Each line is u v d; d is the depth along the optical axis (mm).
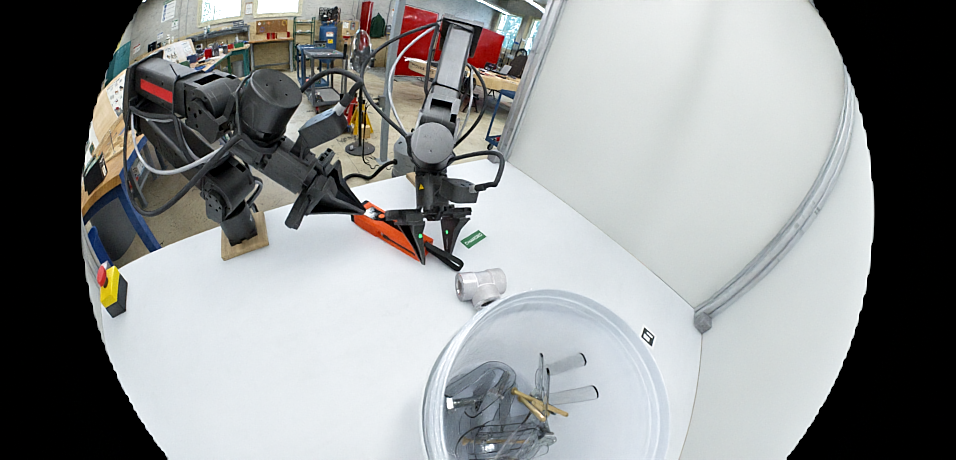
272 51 4079
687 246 471
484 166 749
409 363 264
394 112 360
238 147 181
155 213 114
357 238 396
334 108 215
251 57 3430
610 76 496
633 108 484
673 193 472
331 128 211
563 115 628
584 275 479
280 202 1410
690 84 366
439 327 316
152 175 987
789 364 110
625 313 419
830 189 134
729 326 328
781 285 228
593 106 557
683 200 457
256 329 219
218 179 214
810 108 151
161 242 741
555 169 704
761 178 299
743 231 354
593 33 480
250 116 161
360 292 321
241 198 252
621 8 402
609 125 543
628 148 526
